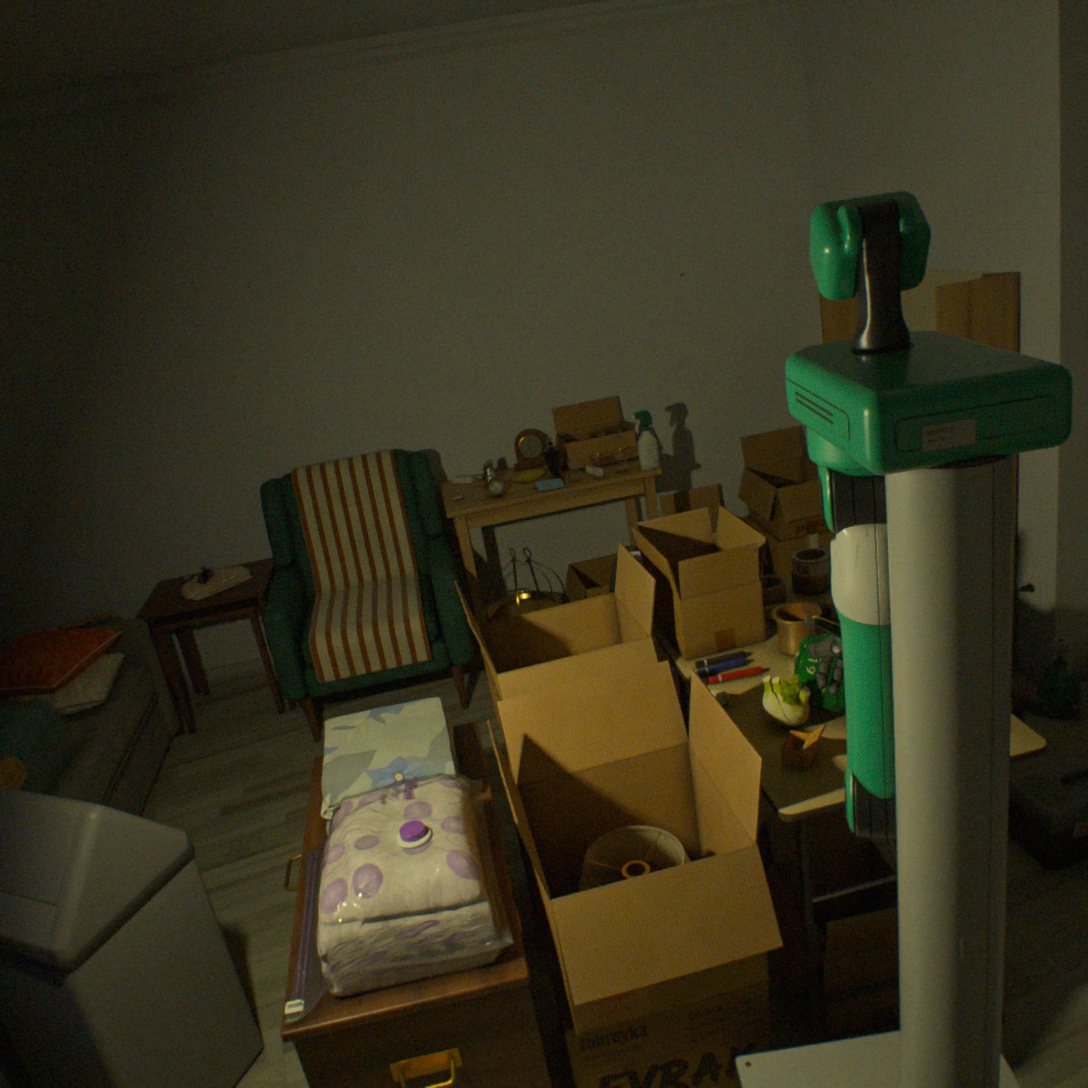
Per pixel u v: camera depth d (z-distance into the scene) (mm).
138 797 3220
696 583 2145
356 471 3846
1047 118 2530
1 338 3693
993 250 2897
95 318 3728
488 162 3788
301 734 3670
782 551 4009
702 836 2020
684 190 3942
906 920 1058
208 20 2832
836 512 1085
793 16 3796
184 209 3661
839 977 1912
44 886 1754
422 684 3913
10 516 3906
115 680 3410
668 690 1996
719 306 4116
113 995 1790
